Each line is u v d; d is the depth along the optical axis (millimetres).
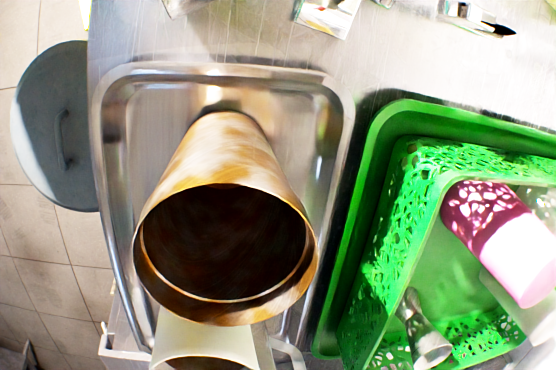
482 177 195
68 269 1202
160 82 203
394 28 223
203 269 184
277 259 185
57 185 499
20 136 432
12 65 734
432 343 290
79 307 1323
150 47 194
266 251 194
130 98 204
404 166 278
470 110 272
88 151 480
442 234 331
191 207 217
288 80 209
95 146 197
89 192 525
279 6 200
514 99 275
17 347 1399
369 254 304
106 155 205
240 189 252
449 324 416
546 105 287
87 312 1348
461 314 428
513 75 261
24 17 667
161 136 225
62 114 417
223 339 180
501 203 251
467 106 269
